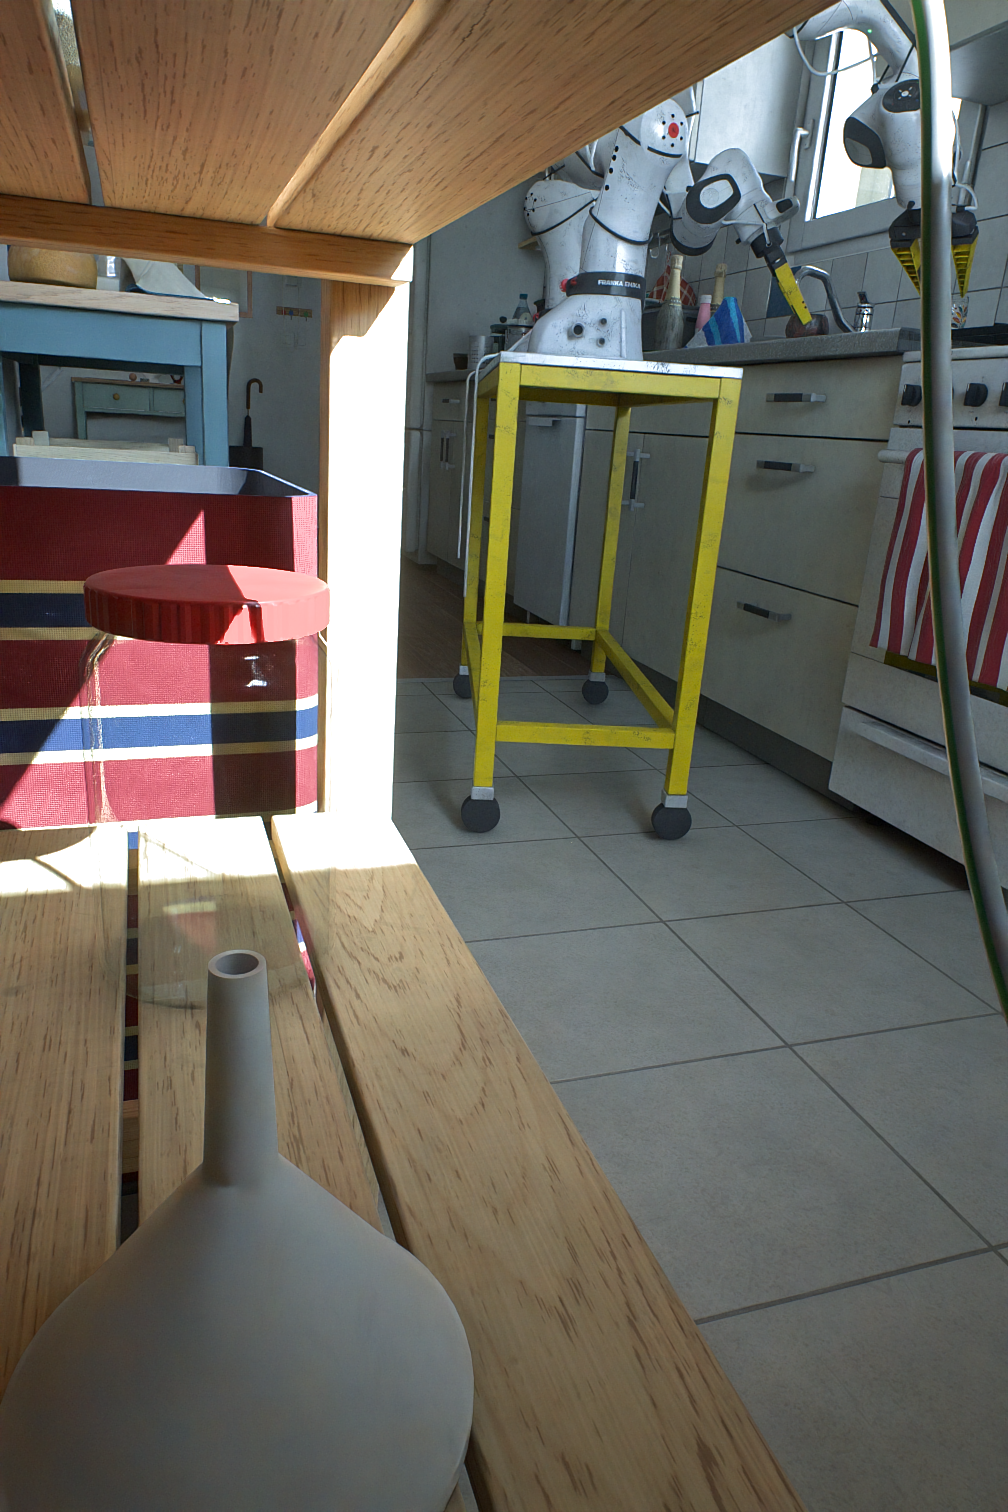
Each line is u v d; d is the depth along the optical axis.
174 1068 0.381
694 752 2.358
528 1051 0.406
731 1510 0.237
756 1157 1.037
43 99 0.307
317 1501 0.211
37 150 0.372
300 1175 0.239
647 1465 0.246
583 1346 0.277
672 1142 1.051
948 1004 1.350
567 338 1.667
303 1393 0.216
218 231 0.489
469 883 1.610
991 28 1.865
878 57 2.142
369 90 0.290
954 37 1.944
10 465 0.892
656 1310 0.289
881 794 1.840
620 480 2.517
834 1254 0.919
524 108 0.285
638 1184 0.989
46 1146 0.337
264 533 0.671
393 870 0.560
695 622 1.699
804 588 2.061
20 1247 0.296
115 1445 0.211
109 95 0.299
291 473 6.269
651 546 2.675
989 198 2.280
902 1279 0.896
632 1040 1.223
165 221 0.481
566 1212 0.323
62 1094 0.363
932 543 0.208
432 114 0.296
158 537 0.649
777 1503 0.239
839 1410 0.770
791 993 1.351
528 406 3.385
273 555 0.677
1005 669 1.478
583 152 1.643
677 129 1.532
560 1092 1.118
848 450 1.914
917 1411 0.774
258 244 0.496
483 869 1.664
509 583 3.733
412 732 2.369
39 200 0.463
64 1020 0.406
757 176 2.090
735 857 1.779
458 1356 0.257
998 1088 1.177
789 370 2.076
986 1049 1.253
